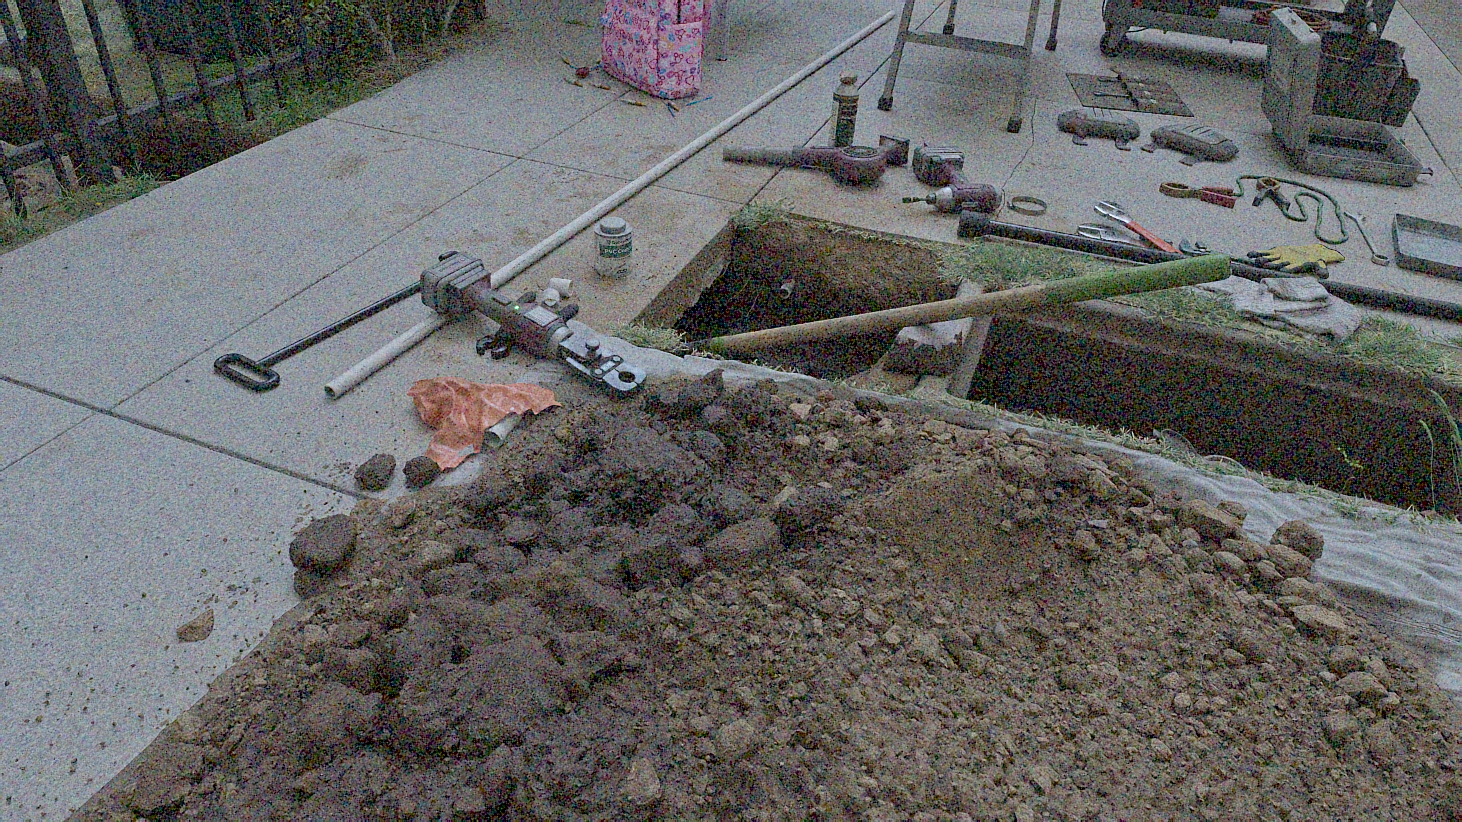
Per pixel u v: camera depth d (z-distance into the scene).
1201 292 1.999
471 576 0.980
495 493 1.299
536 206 2.212
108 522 1.308
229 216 2.088
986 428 1.599
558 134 2.605
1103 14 3.466
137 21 2.186
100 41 2.106
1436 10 4.669
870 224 2.228
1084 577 1.234
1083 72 3.360
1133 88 3.176
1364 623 1.289
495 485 1.307
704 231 2.151
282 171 2.299
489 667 0.828
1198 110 3.076
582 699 0.850
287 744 0.863
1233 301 1.960
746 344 1.902
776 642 0.950
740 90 2.987
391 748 0.808
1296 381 1.877
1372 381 1.843
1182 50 3.684
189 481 1.384
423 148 2.463
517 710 0.768
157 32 3.022
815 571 1.076
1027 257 2.128
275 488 1.382
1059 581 1.216
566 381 1.636
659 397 1.464
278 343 1.690
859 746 0.854
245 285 1.849
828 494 1.142
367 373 1.607
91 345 1.654
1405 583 1.358
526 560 1.087
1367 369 1.837
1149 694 1.093
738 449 1.386
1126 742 1.029
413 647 0.840
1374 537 1.437
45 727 1.047
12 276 1.831
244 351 1.664
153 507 1.337
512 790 0.723
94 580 1.222
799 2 3.982
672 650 0.945
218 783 0.920
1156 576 1.218
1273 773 1.008
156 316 1.741
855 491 1.318
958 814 0.831
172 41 3.015
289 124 2.593
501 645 0.867
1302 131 2.595
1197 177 2.589
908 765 0.843
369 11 3.000
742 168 2.466
